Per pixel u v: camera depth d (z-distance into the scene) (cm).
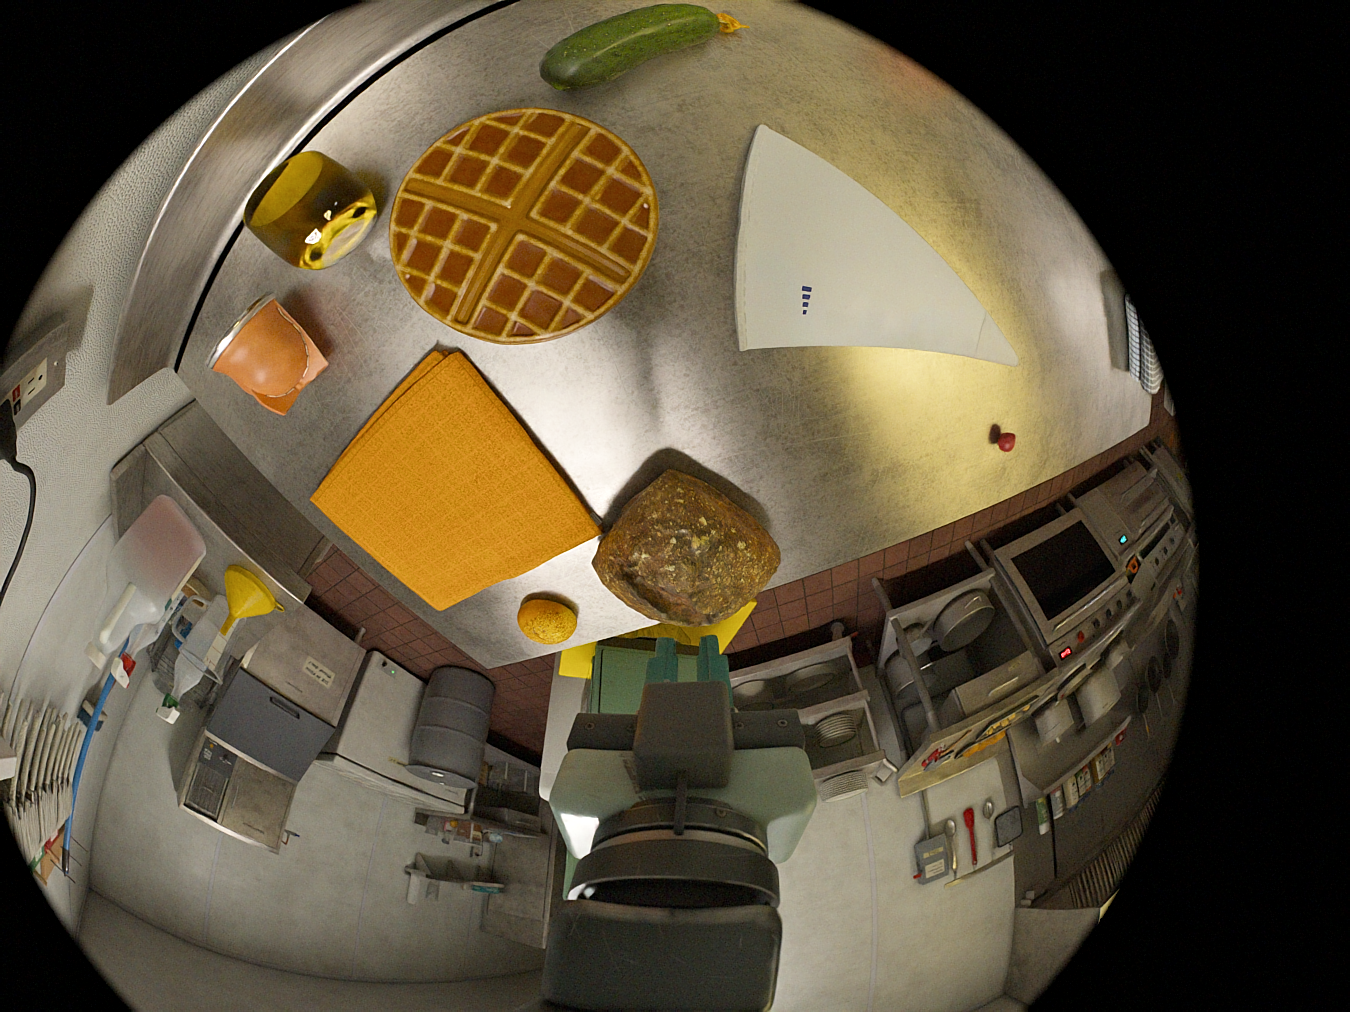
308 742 164.8
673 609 34.3
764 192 13.9
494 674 246.9
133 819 74.9
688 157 13.3
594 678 65.8
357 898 188.0
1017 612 96.2
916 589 157.5
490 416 28.7
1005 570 104.1
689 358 25.1
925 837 109.6
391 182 14.5
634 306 22.6
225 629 45.6
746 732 13.0
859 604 170.3
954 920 64.5
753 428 28.7
